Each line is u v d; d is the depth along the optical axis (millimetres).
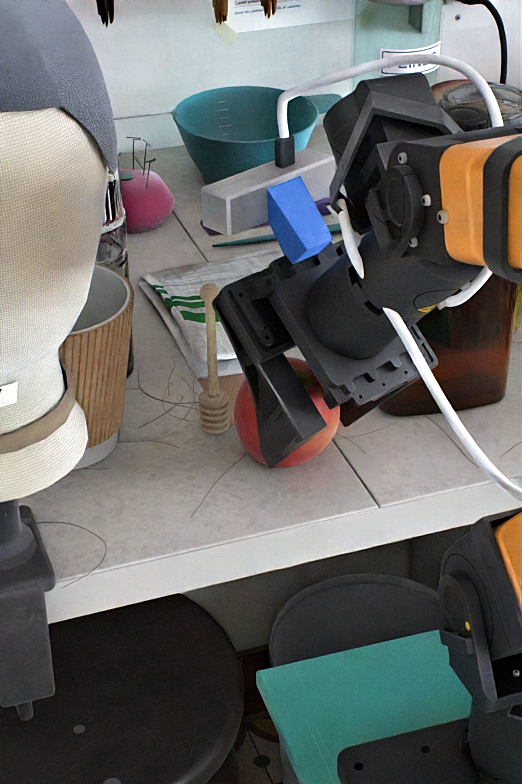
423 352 873
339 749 807
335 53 1389
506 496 932
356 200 794
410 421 979
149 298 1116
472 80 794
